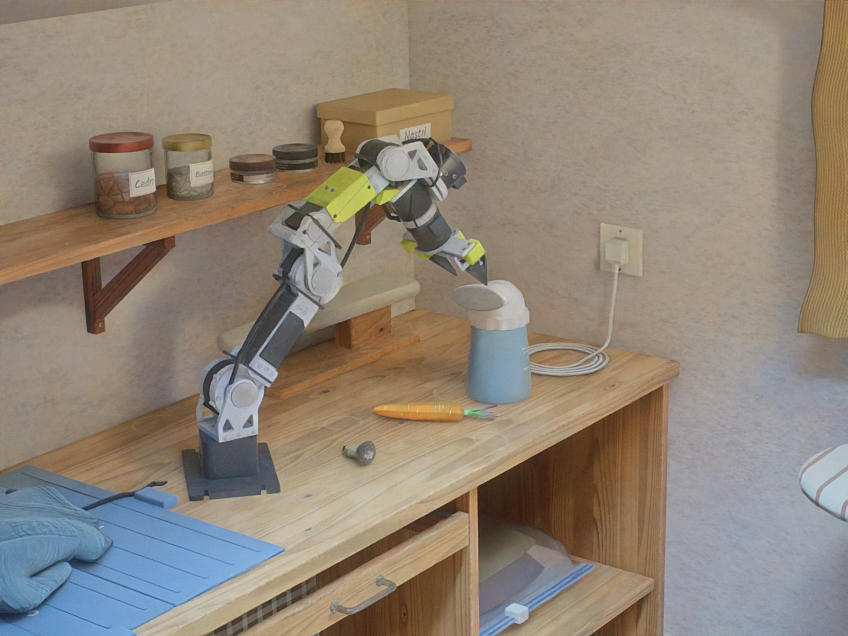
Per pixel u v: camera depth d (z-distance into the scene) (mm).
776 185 2689
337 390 2771
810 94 2614
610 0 2792
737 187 2733
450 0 2992
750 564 2897
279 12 2787
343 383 2804
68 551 2049
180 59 2626
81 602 2036
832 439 2740
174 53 2614
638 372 2826
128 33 2532
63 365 2537
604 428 2987
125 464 2477
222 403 2366
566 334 3017
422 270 3187
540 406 2677
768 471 2829
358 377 2832
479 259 2501
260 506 2317
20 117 2396
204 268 2745
